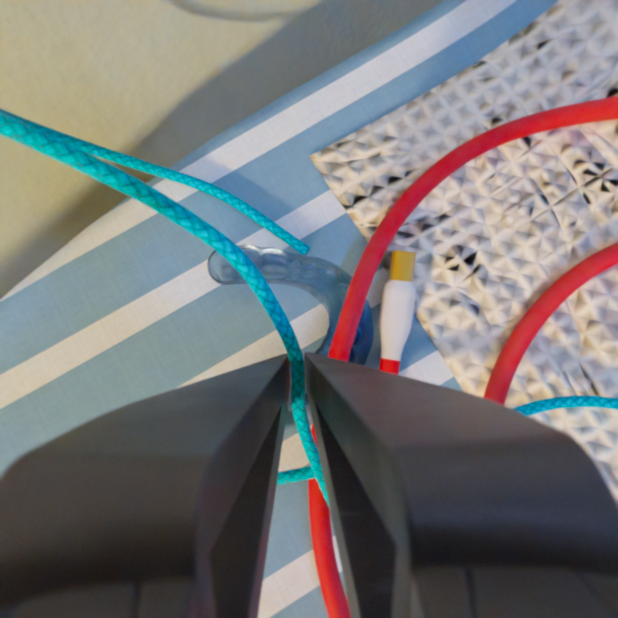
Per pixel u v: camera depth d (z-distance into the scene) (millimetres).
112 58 175
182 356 149
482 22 160
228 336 149
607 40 156
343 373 84
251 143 157
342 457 88
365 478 55
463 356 145
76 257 153
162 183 156
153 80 194
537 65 156
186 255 153
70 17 156
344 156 154
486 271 148
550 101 154
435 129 154
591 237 149
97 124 200
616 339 145
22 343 150
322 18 216
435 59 159
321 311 149
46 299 152
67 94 179
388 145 154
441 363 147
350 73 159
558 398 137
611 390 143
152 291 151
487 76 156
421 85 158
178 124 229
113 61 176
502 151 153
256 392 71
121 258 153
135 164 149
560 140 153
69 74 172
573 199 151
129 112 204
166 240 153
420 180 146
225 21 187
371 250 138
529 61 156
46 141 78
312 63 243
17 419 147
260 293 94
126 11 162
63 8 153
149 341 149
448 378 146
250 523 77
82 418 147
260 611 139
